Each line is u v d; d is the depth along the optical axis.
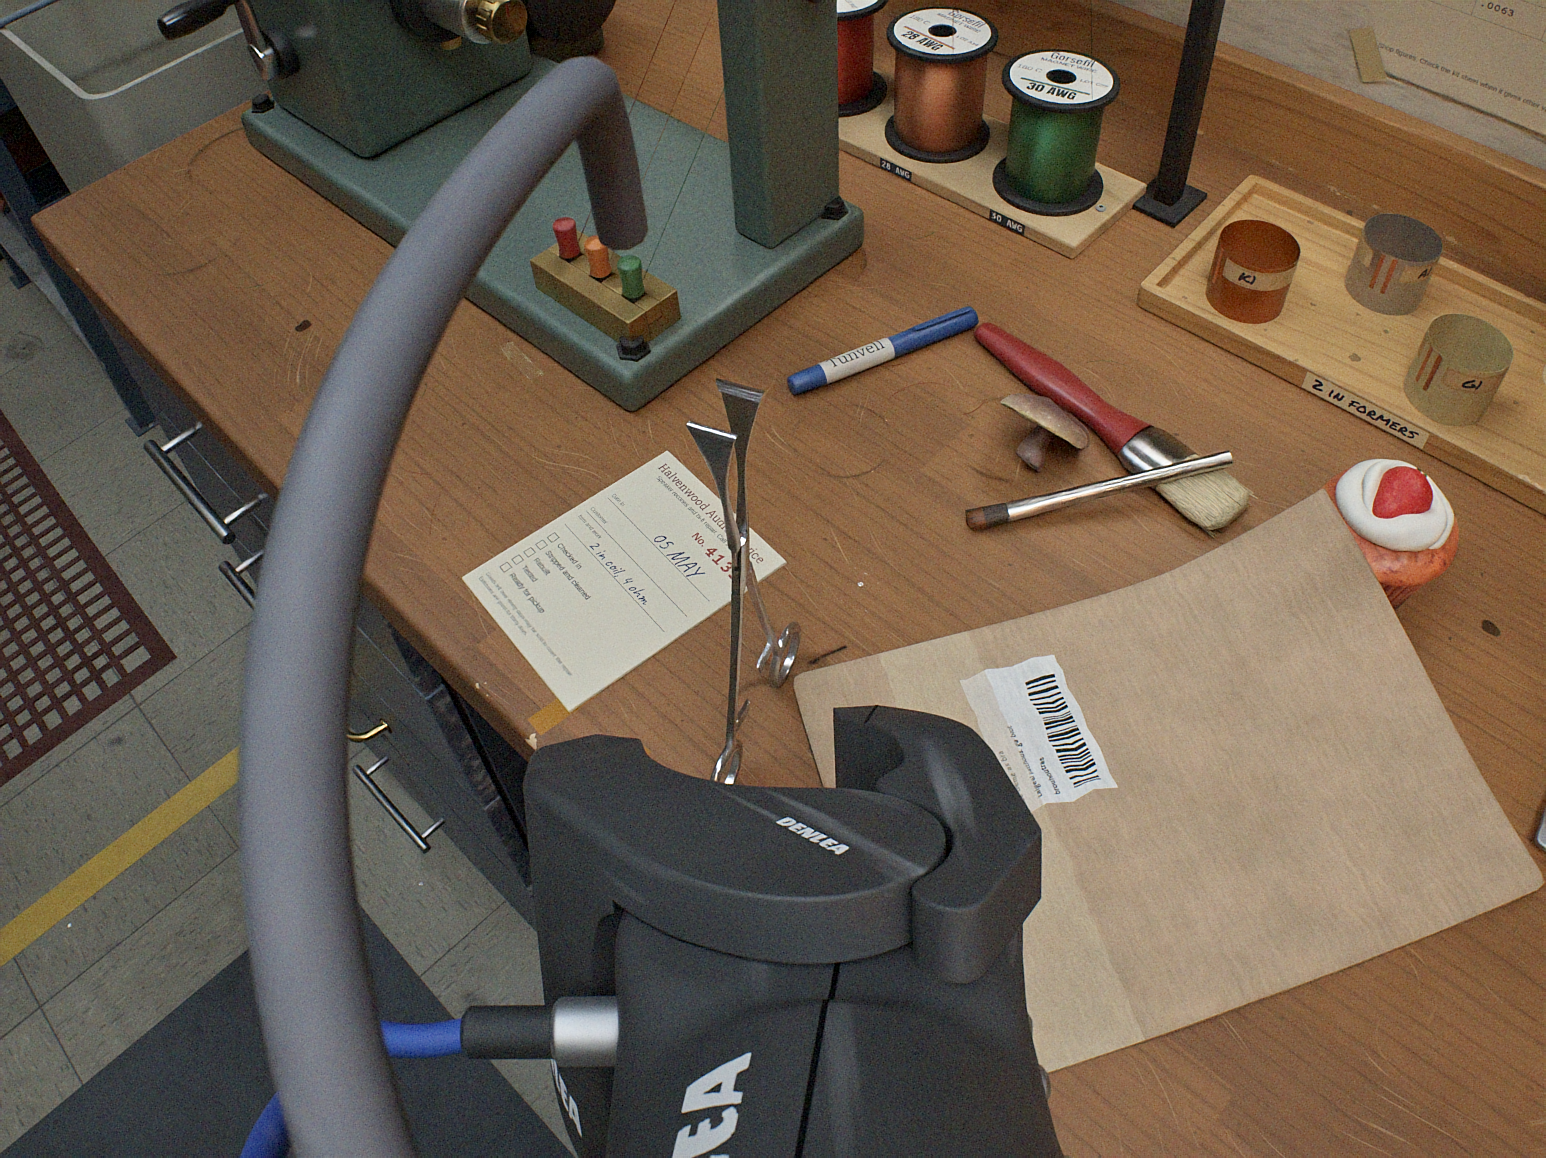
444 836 1.433
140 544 1.795
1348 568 0.541
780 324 0.755
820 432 0.688
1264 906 0.473
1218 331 0.708
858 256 0.798
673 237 0.768
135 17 1.528
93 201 0.924
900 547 0.627
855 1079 0.131
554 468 0.682
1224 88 0.845
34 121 1.406
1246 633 0.558
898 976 0.159
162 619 1.690
